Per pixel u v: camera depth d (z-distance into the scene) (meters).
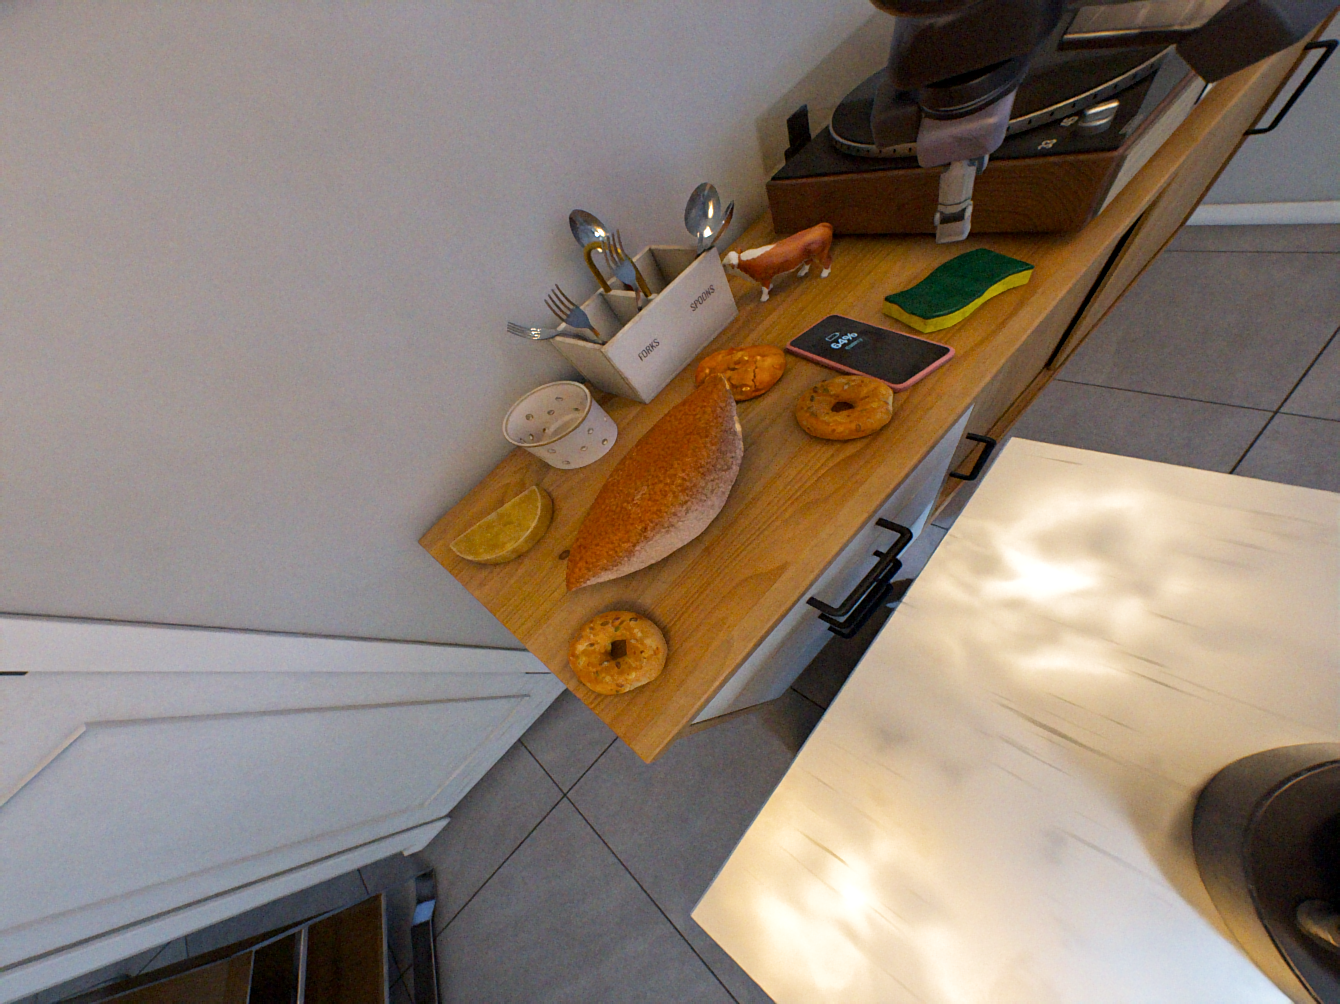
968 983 0.267
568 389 0.527
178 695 0.511
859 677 0.370
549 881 0.985
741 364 0.483
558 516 0.512
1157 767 0.282
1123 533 0.352
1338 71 0.883
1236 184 1.099
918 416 0.402
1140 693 0.302
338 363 0.432
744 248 0.649
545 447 0.488
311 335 0.406
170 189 0.308
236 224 0.338
